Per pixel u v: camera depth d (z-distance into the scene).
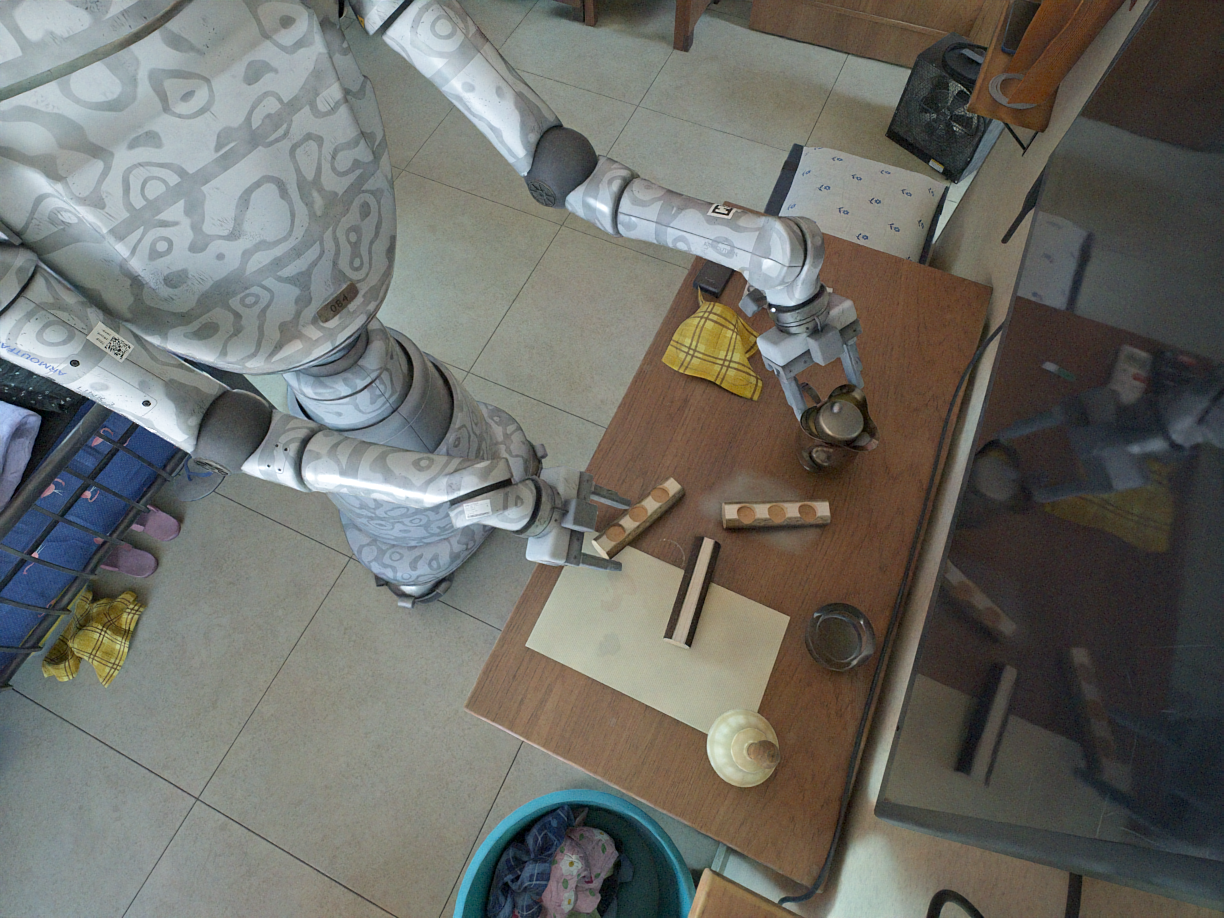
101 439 1.406
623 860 1.395
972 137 2.047
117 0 0.507
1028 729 0.339
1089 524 0.361
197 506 1.767
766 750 0.630
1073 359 0.468
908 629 0.834
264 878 1.416
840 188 1.592
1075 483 0.394
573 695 0.803
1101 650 0.307
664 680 0.804
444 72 0.721
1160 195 0.438
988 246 1.264
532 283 2.053
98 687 1.581
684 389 0.975
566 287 2.045
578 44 2.512
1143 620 0.287
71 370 0.603
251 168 0.647
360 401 1.068
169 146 0.579
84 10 0.497
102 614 1.615
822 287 0.773
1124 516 0.332
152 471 1.567
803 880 0.721
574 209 0.807
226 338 0.745
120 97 0.543
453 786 1.482
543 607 0.847
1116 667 0.292
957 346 0.998
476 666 1.587
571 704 0.799
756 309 0.841
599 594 0.848
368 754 1.512
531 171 0.788
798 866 0.727
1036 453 0.465
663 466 0.925
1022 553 0.425
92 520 1.467
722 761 0.753
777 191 1.741
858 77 2.413
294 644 1.615
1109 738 0.279
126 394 0.636
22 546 1.337
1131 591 0.303
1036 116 1.194
